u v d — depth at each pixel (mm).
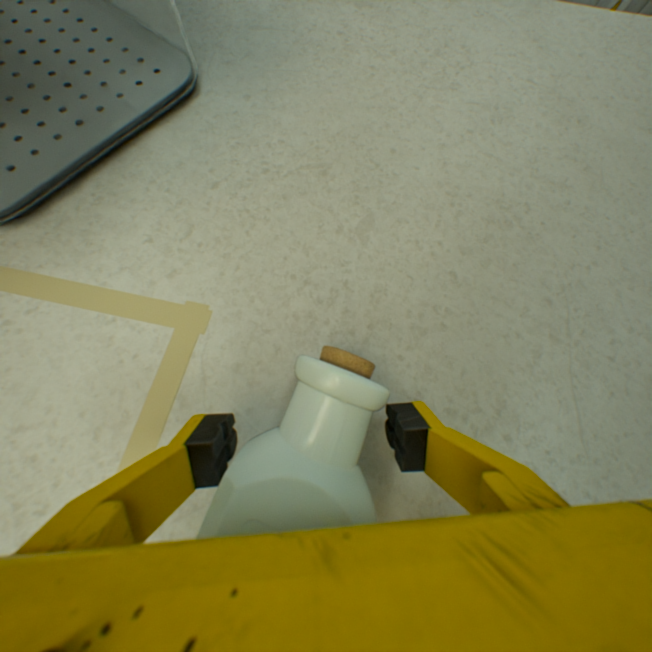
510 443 103
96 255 122
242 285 119
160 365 108
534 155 148
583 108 160
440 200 136
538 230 133
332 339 113
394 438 81
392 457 100
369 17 181
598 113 159
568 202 138
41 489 94
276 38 171
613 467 101
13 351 108
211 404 104
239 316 115
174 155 140
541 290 123
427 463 71
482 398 107
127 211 129
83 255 121
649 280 126
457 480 63
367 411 74
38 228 125
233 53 166
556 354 114
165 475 61
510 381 110
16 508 92
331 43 172
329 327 115
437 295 120
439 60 169
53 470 96
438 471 68
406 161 144
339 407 70
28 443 98
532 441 103
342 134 148
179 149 142
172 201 132
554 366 112
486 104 159
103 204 130
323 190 136
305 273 122
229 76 160
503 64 170
